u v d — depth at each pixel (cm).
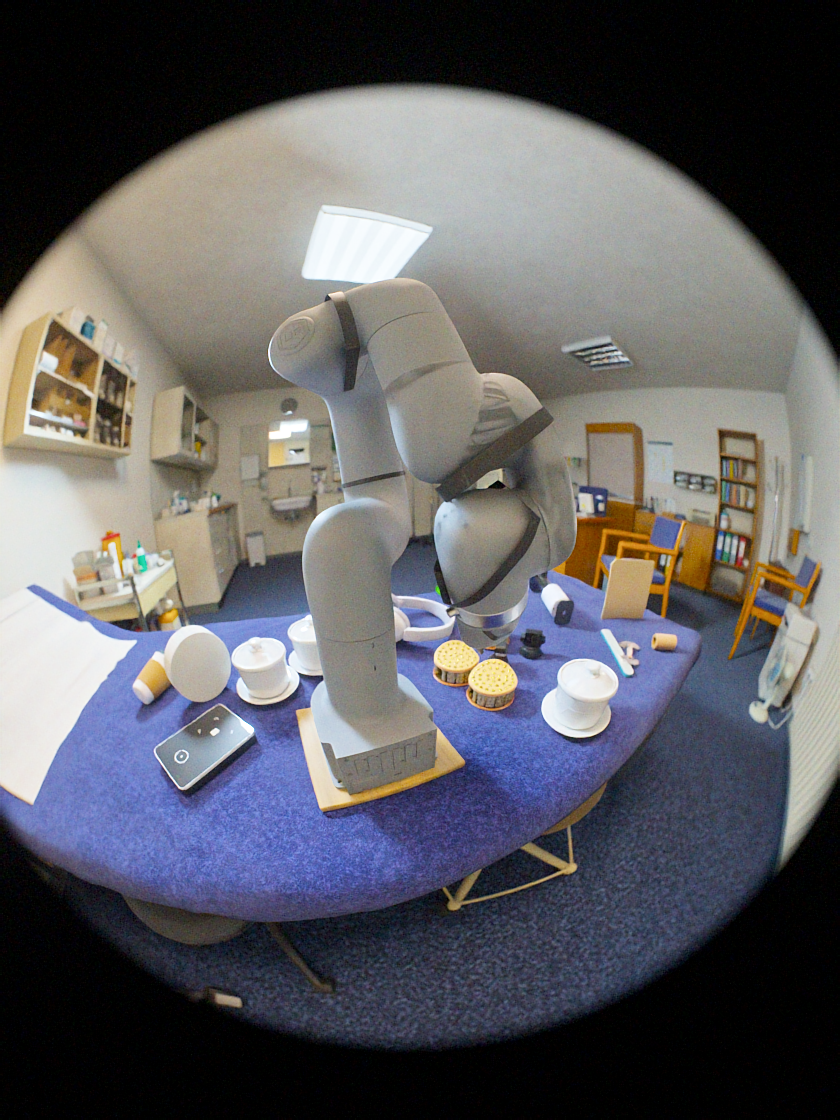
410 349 16.5
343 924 27.9
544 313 152.0
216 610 218.8
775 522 96.3
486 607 22.9
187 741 25.2
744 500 141.2
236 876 11.2
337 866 15.4
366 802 23.9
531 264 93.4
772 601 67.4
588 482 339.3
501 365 290.6
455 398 17.1
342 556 21.7
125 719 25.6
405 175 33.2
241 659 37.8
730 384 105.6
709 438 168.4
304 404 361.8
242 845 15.1
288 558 399.2
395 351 16.9
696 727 66.3
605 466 307.8
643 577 55.7
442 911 31.3
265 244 67.4
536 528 19.1
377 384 28.9
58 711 17.0
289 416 357.9
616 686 28.3
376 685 26.1
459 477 19.6
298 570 339.6
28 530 33.0
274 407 343.9
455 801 23.7
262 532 367.4
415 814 22.3
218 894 8.5
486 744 31.8
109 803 10.8
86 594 68.8
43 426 27.8
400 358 17.0
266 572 334.8
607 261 63.2
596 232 44.0
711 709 70.0
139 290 50.6
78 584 65.3
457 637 59.5
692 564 204.9
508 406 17.2
